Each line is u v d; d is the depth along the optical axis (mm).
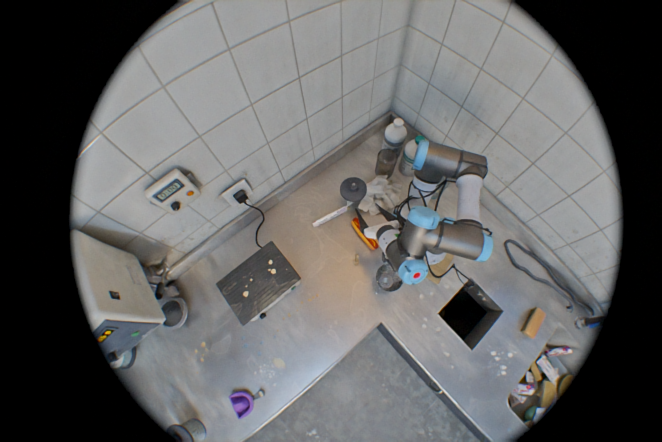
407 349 778
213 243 870
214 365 754
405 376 1511
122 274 509
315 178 1024
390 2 609
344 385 1492
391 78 900
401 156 1068
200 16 358
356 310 827
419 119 983
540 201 761
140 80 366
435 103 865
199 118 512
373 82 846
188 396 711
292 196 992
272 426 1390
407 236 495
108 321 388
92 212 460
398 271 521
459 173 568
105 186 450
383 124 1101
